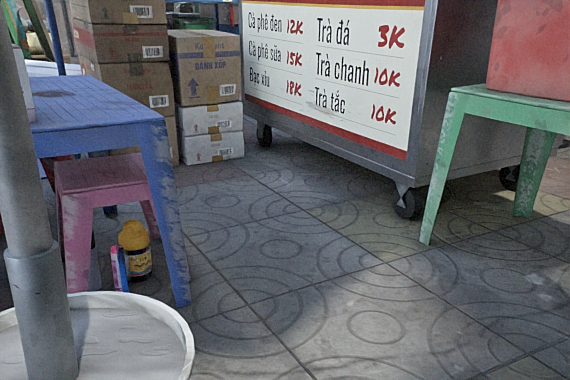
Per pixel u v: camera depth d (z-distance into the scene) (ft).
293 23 6.046
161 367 2.011
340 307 3.773
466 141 4.931
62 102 3.619
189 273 4.099
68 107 3.476
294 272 4.235
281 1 6.189
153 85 6.309
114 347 2.119
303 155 7.300
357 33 5.089
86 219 3.651
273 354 3.288
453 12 4.317
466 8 4.372
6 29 1.503
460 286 4.067
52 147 3.014
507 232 4.978
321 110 5.861
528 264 4.411
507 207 5.544
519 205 5.286
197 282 4.089
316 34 5.686
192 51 6.395
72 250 3.666
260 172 6.601
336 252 4.566
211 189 6.020
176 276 3.675
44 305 1.764
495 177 6.422
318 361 3.230
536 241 4.810
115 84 6.089
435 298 3.904
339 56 5.397
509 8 3.826
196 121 6.709
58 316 1.811
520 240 4.824
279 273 4.219
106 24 5.852
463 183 6.227
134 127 3.222
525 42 3.770
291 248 4.633
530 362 3.279
